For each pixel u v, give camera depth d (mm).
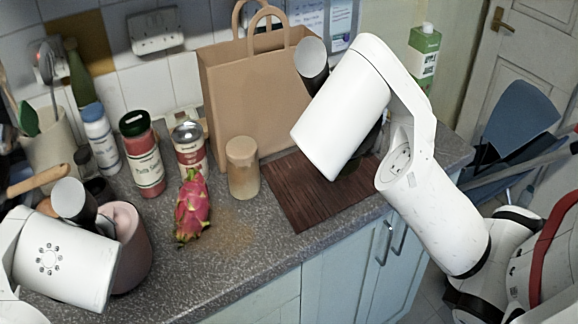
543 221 305
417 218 330
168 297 569
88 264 290
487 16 1494
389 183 329
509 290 297
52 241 280
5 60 685
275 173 801
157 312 548
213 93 688
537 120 972
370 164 829
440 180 323
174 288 583
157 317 542
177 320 548
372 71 295
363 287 966
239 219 701
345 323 1050
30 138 636
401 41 1398
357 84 297
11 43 678
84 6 739
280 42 837
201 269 612
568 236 208
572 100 1210
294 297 774
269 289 700
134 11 808
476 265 336
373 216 738
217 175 800
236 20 749
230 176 718
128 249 534
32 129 606
